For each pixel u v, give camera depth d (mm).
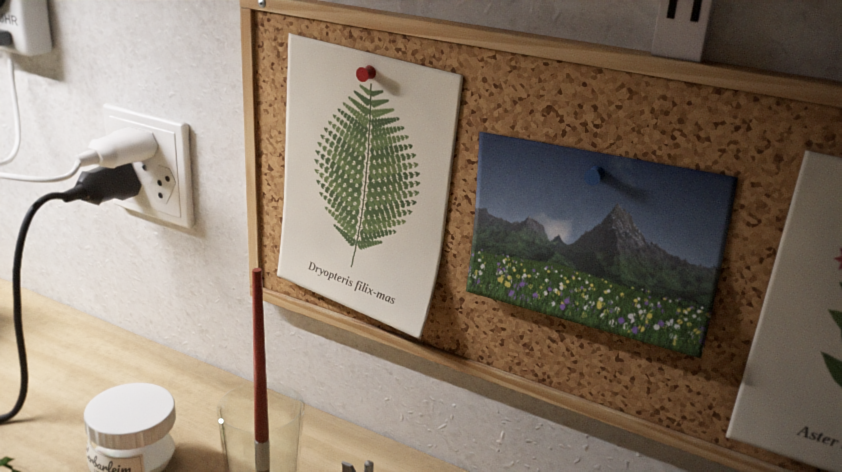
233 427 642
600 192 476
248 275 662
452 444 615
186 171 648
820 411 451
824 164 412
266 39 559
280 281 630
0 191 793
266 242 623
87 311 788
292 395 685
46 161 742
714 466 514
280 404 672
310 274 603
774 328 452
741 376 472
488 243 522
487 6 485
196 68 615
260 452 547
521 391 549
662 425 508
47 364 705
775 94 410
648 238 470
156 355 727
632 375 507
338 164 563
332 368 651
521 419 575
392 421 638
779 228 434
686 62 427
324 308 617
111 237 732
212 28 594
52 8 670
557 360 530
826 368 445
